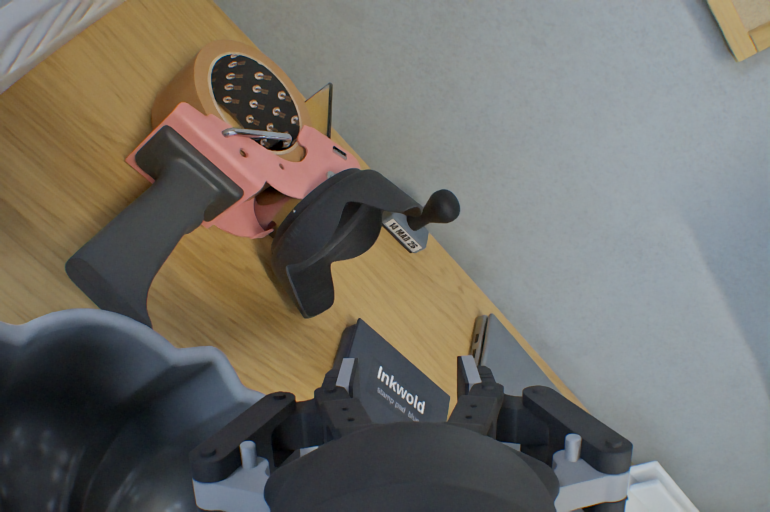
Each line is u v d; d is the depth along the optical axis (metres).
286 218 0.385
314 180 0.400
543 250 0.626
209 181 0.350
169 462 0.288
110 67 0.380
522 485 0.126
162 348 0.229
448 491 0.112
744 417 0.738
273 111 0.435
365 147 0.587
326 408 0.202
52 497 0.253
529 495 0.123
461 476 0.118
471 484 0.116
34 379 0.233
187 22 0.453
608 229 0.590
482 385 0.228
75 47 0.362
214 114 0.358
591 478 0.173
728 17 0.408
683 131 0.500
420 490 0.111
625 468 0.173
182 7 0.454
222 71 0.409
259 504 0.173
